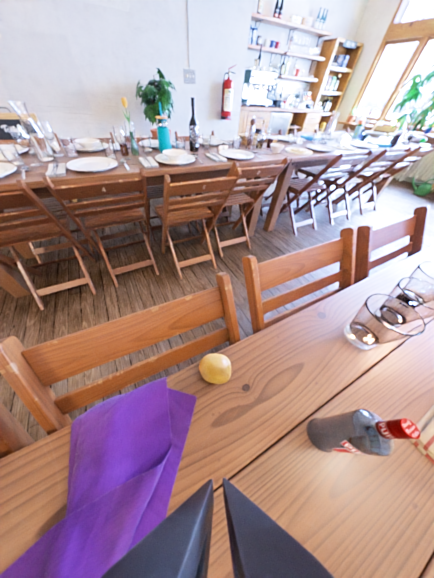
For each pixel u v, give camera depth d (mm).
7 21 1504
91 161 1101
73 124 2052
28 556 190
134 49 1891
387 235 720
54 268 1556
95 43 1762
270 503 223
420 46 3136
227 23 2059
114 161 1098
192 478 234
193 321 434
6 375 289
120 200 1023
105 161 1107
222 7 1965
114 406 272
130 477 229
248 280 497
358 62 3857
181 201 1050
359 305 444
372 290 482
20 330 1161
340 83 4137
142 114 2252
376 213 2628
